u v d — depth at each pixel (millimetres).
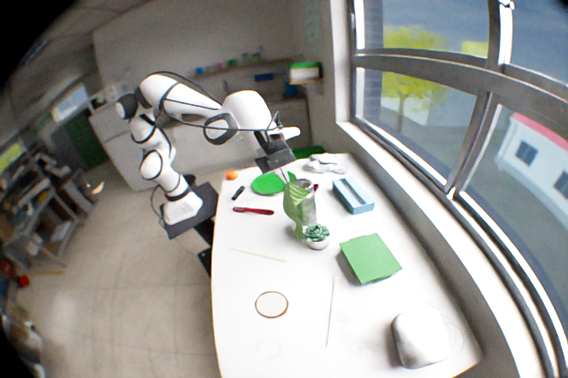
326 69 1077
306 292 546
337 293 535
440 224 576
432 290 514
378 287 543
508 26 147
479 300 403
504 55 223
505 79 251
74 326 729
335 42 807
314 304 517
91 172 3233
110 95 1157
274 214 785
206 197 1006
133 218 1838
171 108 437
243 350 411
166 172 703
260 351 412
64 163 3054
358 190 792
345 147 1228
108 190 2396
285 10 1307
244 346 420
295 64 1072
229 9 1134
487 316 365
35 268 1052
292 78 1157
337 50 851
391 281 554
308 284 565
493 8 123
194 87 1847
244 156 2264
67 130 2248
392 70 646
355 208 728
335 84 1033
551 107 180
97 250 1472
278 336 447
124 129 1487
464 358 333
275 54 1785
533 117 251
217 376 772
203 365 819
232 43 1536
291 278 582
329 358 396
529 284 332
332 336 441
